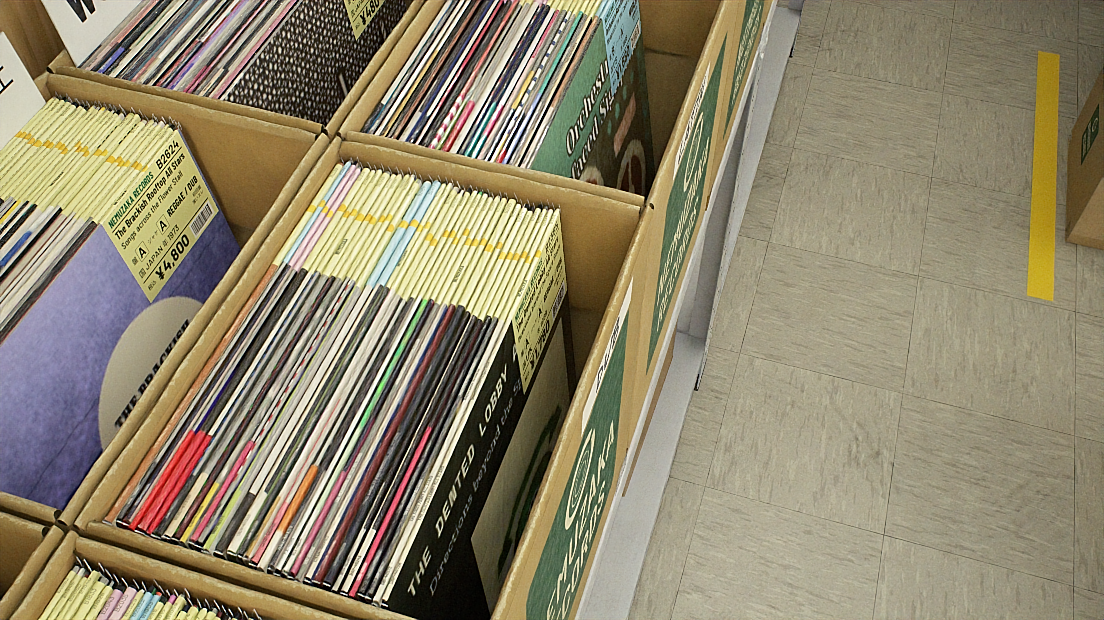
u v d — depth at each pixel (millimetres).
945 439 1947
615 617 1606
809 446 1933
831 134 2473
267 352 698
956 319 2127
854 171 2395
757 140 2290
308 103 984
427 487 637
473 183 801
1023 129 2494
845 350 2073
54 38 946
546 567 683
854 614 1731
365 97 847
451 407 679
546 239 767
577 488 740
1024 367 2054
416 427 668
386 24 1102
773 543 1809
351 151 815
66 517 611
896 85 2590
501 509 779
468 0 954
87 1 887
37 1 915
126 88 856
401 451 652
